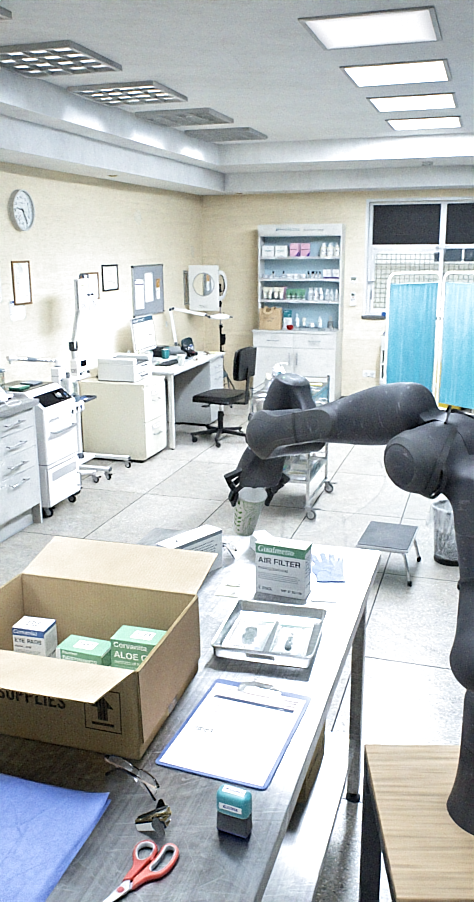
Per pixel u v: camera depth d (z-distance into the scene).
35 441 5.344
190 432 8.143
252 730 1.606
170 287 8.855
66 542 2.034
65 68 4.470
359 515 5.604
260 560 2.230
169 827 1.344
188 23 3.657
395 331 7.383
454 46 4.116
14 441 5.101
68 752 1.546
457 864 1.274
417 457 1.254
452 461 1.266
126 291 7.786
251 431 1.599
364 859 1.608
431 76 4.802
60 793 1.425
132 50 4.152
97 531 5.325
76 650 1.803
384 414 1.366
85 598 1.883
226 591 2.257
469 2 3.370
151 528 5.375
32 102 4.779
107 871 1.250
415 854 1.296
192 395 8.387
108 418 6.983
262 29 3.767
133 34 3.839
